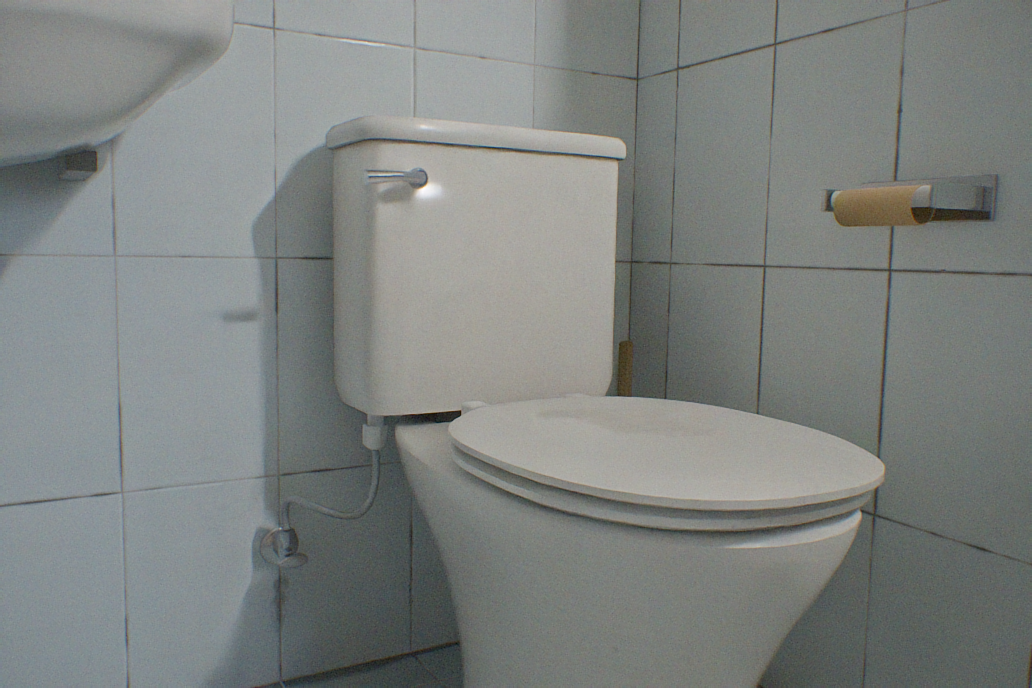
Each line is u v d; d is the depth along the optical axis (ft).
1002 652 3.098
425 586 4.422
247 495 3.931
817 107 3.713
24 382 3.451
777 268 3.939
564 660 2.737
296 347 3.973
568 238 3.876
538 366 3.865
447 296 3.613
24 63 2.251
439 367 3.628
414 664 4.289
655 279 4.684
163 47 2.427
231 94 3.725
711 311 4.319
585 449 2.599
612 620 2.510
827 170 3.680
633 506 2.322
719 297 4.267
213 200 3.732
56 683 3.619
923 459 3.340
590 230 3.932
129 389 3.643
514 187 3.715
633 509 2.312
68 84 2.335
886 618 3.509
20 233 3.393
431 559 4.424
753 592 2.357
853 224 3.264
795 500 2.259
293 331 3.959
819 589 2.533
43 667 3.588
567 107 4.551
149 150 3.589
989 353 3.100
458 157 3.574
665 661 2.526
